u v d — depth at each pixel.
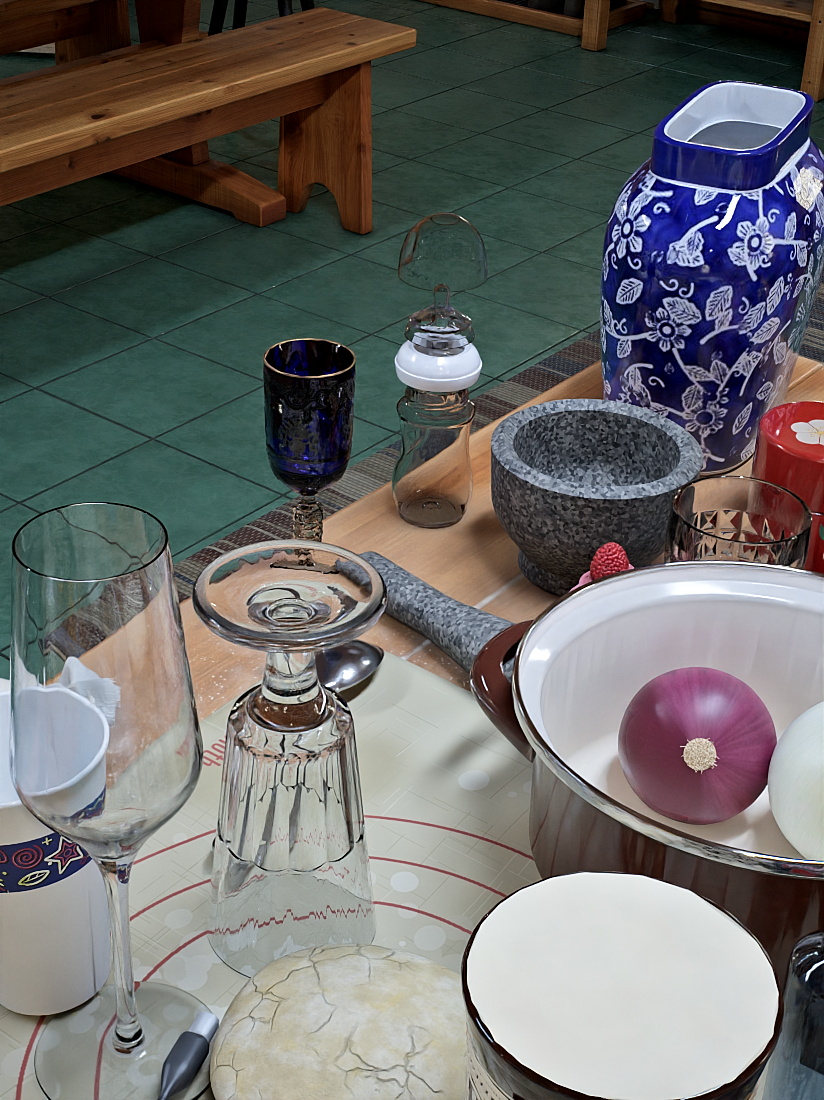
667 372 1.099
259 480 2.990
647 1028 0.523
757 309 1.072
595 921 0.562
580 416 1.051
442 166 4.471
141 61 3.590
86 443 3.085
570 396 1.254
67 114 3.260
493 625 0.922
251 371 3.367
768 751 0.812
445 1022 0.677
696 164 1.056
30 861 0.664
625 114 4.925
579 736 0.855
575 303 3.719
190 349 3.444
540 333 3.576
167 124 3.554
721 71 5.353
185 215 4.094
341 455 0.953
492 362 3.444
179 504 2.908
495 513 1.102
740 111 1.183
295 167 4.068
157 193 4.218
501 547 1.066
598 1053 0.514
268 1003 0.686
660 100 5.060
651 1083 0.505
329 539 1.067
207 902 0.782
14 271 3.759
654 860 0.698
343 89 3.884
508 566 1.047
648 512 0.965
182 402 3.240
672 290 1.065
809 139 1.154
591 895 0.572
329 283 3.766
